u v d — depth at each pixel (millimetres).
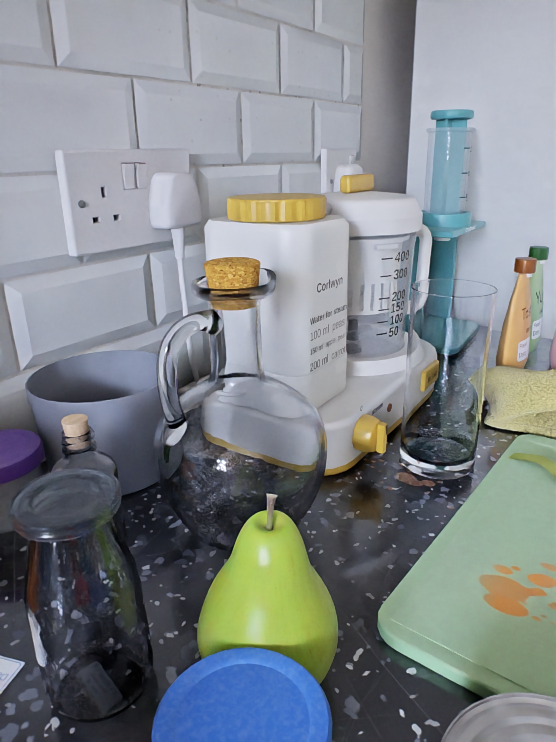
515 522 372
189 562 356
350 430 437
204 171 581
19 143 413
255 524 236
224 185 607
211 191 592
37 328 457
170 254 565
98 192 468
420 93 812
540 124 735
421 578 326
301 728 194
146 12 480
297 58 665
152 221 516
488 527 368
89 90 451
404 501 414
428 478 443
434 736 244
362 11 762
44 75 420
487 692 258
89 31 440
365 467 461
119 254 514
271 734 192
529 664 267
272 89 643
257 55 607
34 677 276
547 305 801
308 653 234
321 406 456
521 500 396
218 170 598
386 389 489
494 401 542
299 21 657
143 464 424
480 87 763
